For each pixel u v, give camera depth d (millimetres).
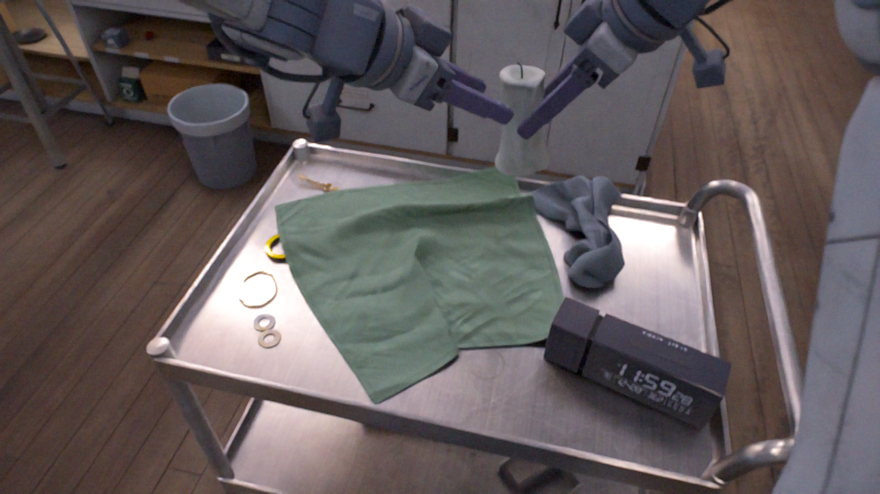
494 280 812
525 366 716
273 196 930
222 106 2178
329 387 689
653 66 1763
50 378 1586
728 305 1823
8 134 2377
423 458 962
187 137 2003
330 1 414
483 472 948
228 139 2025
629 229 895
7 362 1618
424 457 963
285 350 724
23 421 1496
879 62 187
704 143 2445
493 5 1749
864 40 189
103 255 1913
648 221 909
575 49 1786
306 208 911
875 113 198
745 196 826
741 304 1827
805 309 1819
